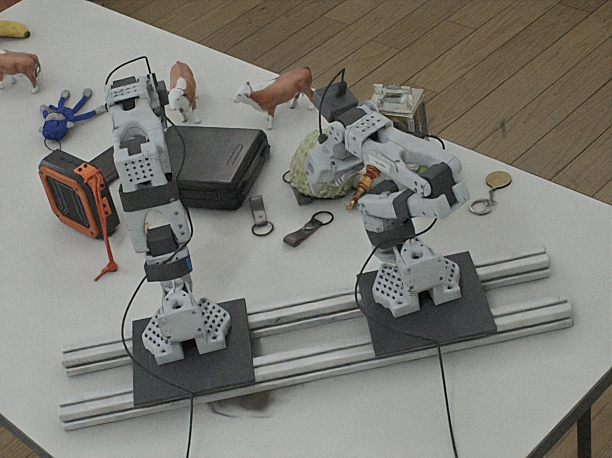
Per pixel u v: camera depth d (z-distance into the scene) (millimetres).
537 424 1322
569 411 1330
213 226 1701
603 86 3101
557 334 1423
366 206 1413
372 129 1372
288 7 3721
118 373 1500
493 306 1479
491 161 1709
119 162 1356
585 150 2903
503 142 2985
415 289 1408
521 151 2943
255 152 1756
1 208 1827
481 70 3257
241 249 1650
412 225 1447
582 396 1342
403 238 1431
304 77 1854
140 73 2074
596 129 2961
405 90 1664
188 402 1429
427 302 1452
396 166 1341
